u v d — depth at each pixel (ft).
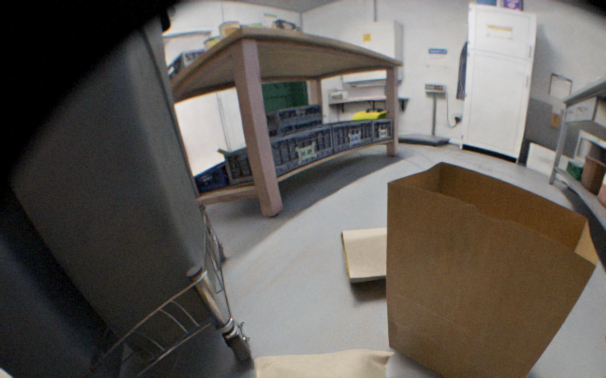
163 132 0.427
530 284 0.728
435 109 5.554
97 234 0.408
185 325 1.128
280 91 4.983
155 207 0.573
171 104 0.410
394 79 2.509
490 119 4.393
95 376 0.811
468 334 1.101
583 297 1.906
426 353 1.420
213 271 1.365
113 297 0.673
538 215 0.838
